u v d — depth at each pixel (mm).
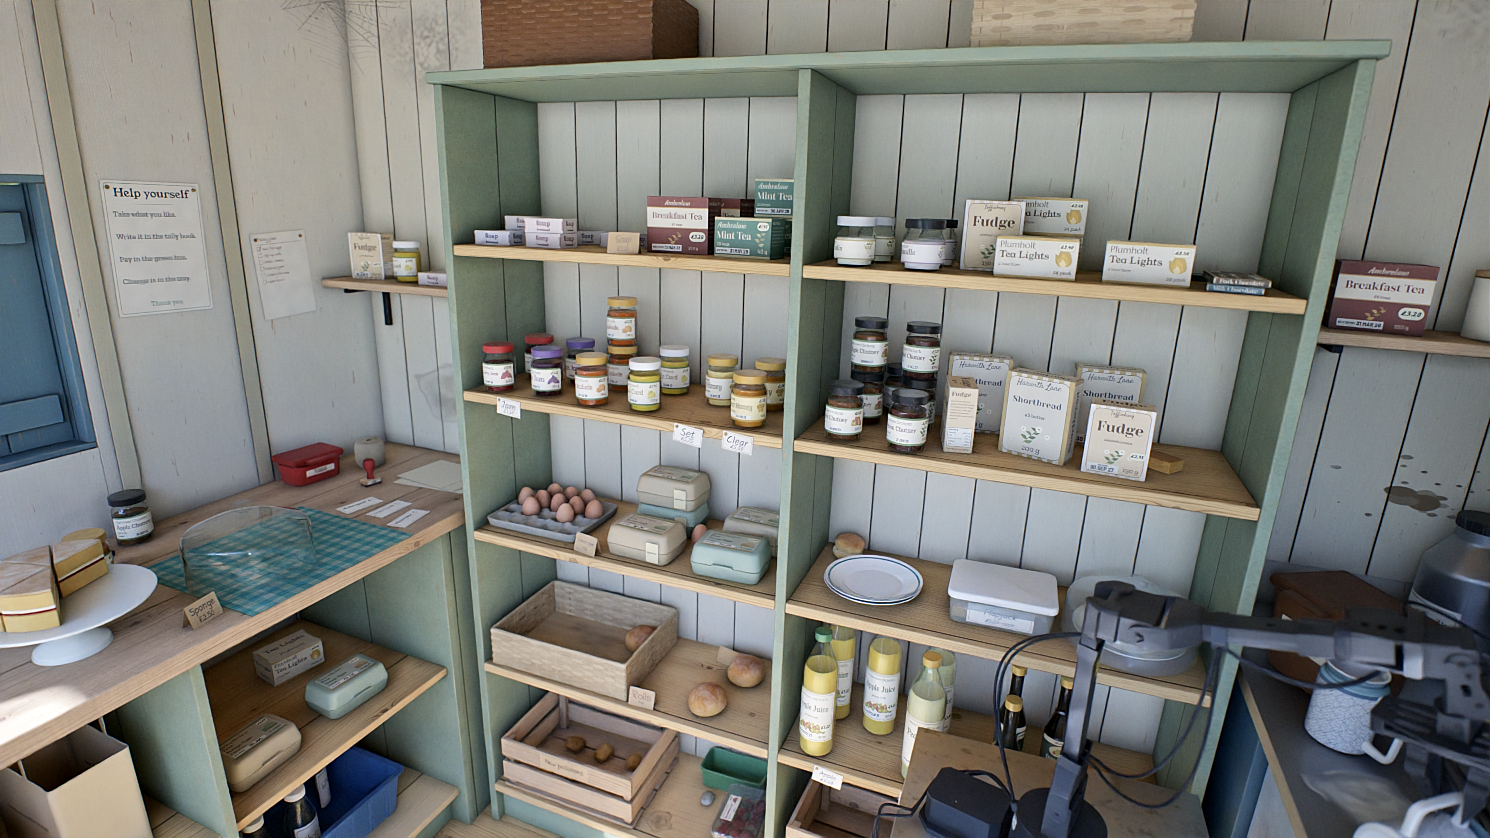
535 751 1864
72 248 1426
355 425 2125
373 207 2032
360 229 2054
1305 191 1101
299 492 1831
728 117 1598
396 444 2207
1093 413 1233
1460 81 1139
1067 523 1540
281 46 1768
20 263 1386
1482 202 1165
